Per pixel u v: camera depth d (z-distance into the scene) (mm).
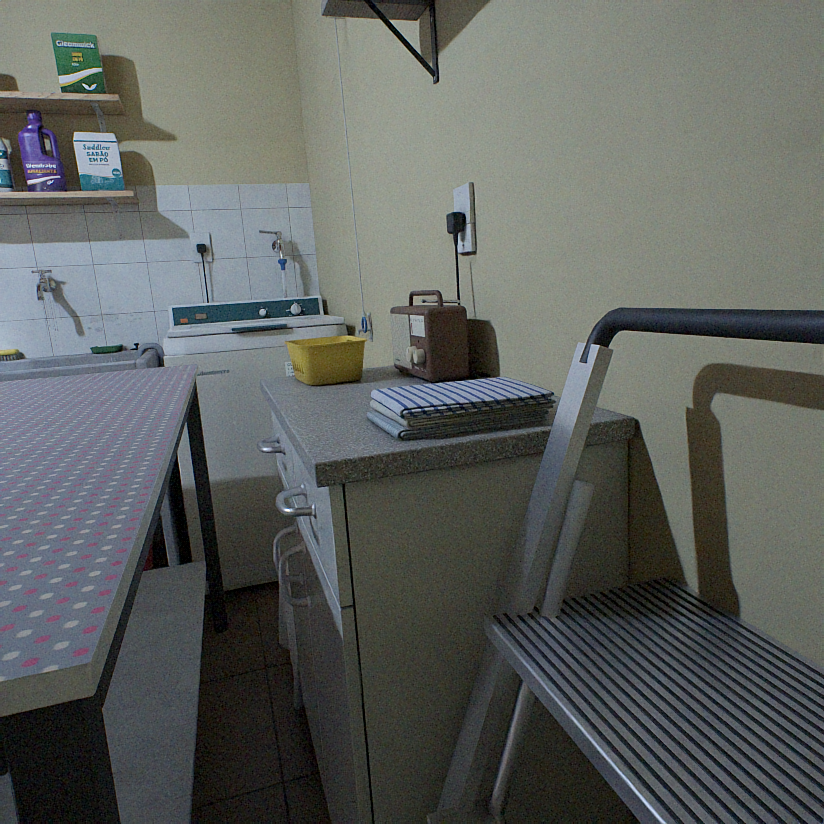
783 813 424
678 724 509
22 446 909
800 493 571
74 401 1310
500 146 1034
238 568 2229
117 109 2445
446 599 758
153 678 1399
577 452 668
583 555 805
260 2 2605
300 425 862
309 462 703
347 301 2315
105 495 646
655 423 747
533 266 977
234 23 2589
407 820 793
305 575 1068
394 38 1468
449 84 1201
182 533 2710
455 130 1199
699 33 619
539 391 787
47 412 1193
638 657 599
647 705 533
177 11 2525
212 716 1621
